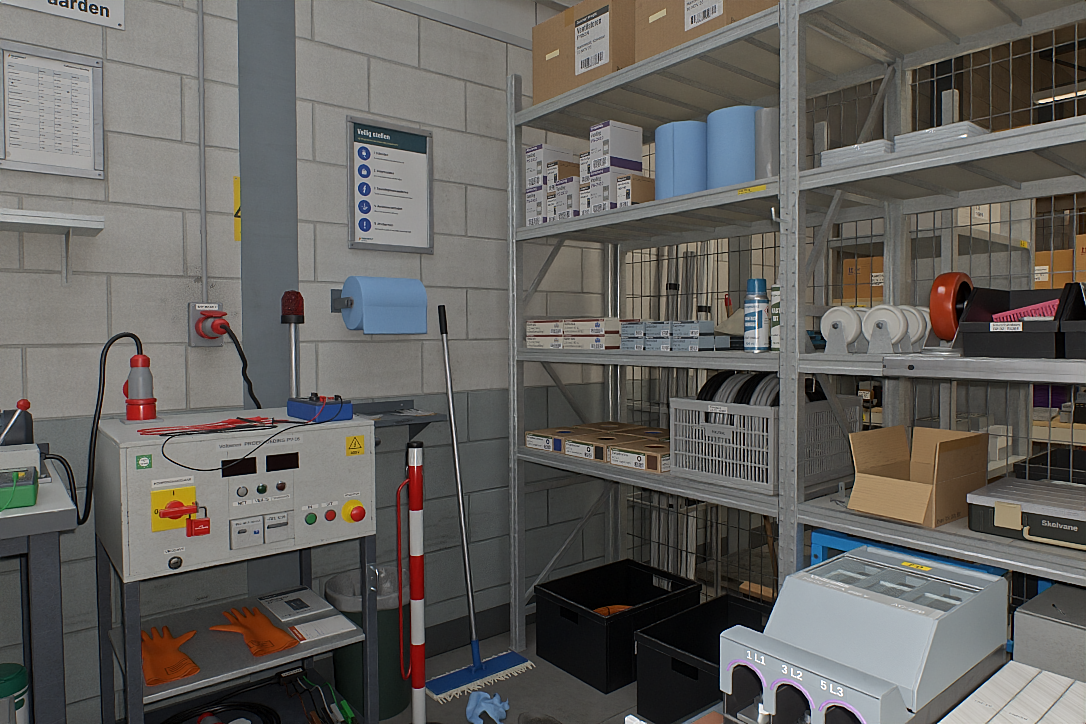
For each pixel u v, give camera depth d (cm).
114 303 196.7
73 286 190.5
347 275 240.1
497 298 279.7
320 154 233.2
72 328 190.6
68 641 191.1
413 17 253.8
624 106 252.5
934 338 161.0
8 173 180.9
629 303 326.9
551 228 246.5
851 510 167.2
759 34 191.7
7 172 180.8
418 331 234.8
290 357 212.1
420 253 256.5
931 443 176.7
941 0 171.7
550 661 258.3
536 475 293.9
